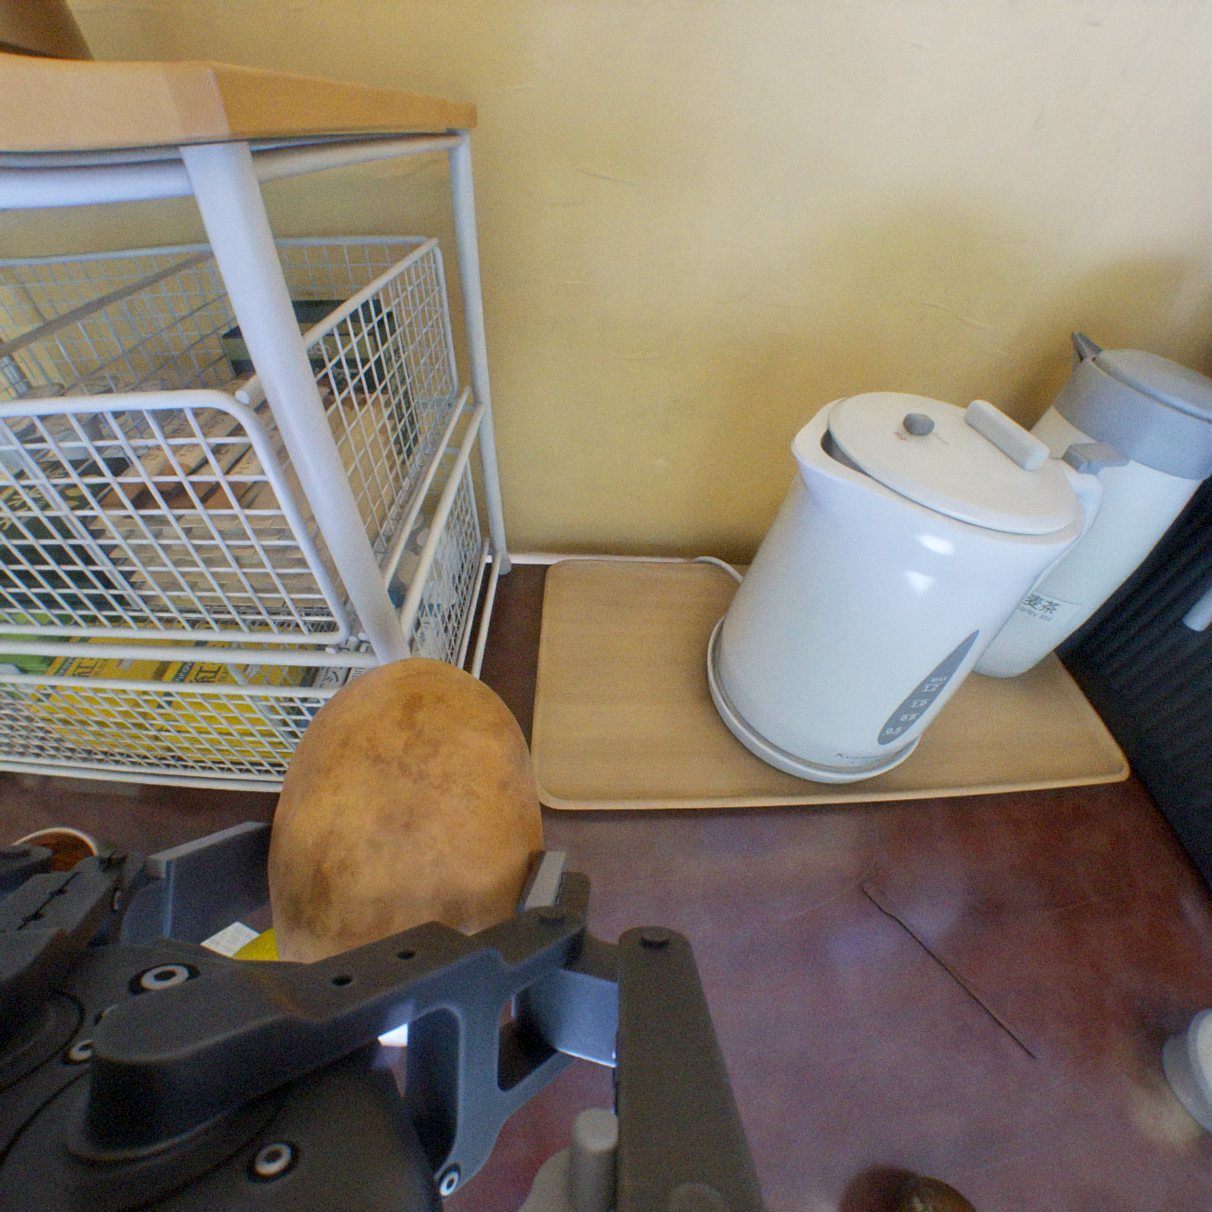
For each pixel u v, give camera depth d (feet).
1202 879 0.971
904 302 1.064
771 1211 0.610
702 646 1.327
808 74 0.760
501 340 1.110
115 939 0.225
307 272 0.968
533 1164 0.635
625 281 1.029
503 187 0.887
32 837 0.661
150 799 0.935
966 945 0.880
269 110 0.250
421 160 0.841
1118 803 1.102
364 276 0.987
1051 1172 0.637
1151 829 1.056
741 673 1.046
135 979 0.174
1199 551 1.015
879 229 0.953
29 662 0.824
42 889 0.197
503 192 0.893
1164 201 0.871
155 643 0.893
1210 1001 0.801
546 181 0.884
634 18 0.700
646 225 0.949
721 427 1.298
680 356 1.156
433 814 0.363
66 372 1.053
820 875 0.964
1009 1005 0.807
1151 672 1.127
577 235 0.958
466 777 0.387
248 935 0.796
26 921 0.169
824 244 0.978
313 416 0.372
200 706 0.810
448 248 0.961
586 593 1.427
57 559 0.525
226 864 0.351
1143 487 0.880
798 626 0.871
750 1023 0.785
